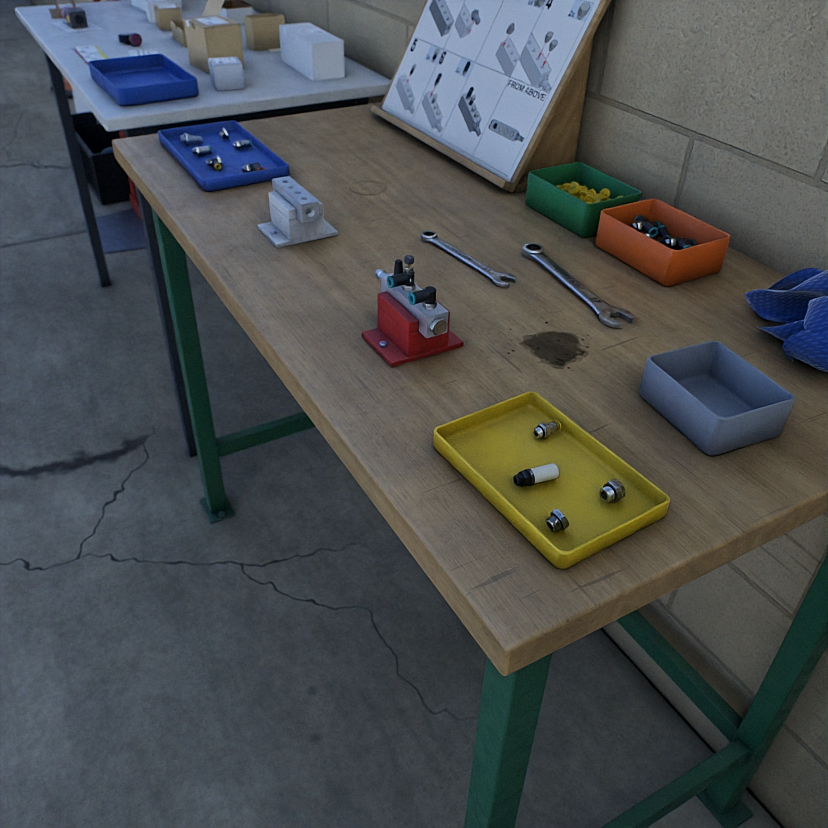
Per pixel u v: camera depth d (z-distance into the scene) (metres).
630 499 0.659
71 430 2.109
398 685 1.511
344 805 1.325
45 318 2.570
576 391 0.788
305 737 1.421
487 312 0.911
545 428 0.712
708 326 0.897
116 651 1.558
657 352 0.850
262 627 1.612
